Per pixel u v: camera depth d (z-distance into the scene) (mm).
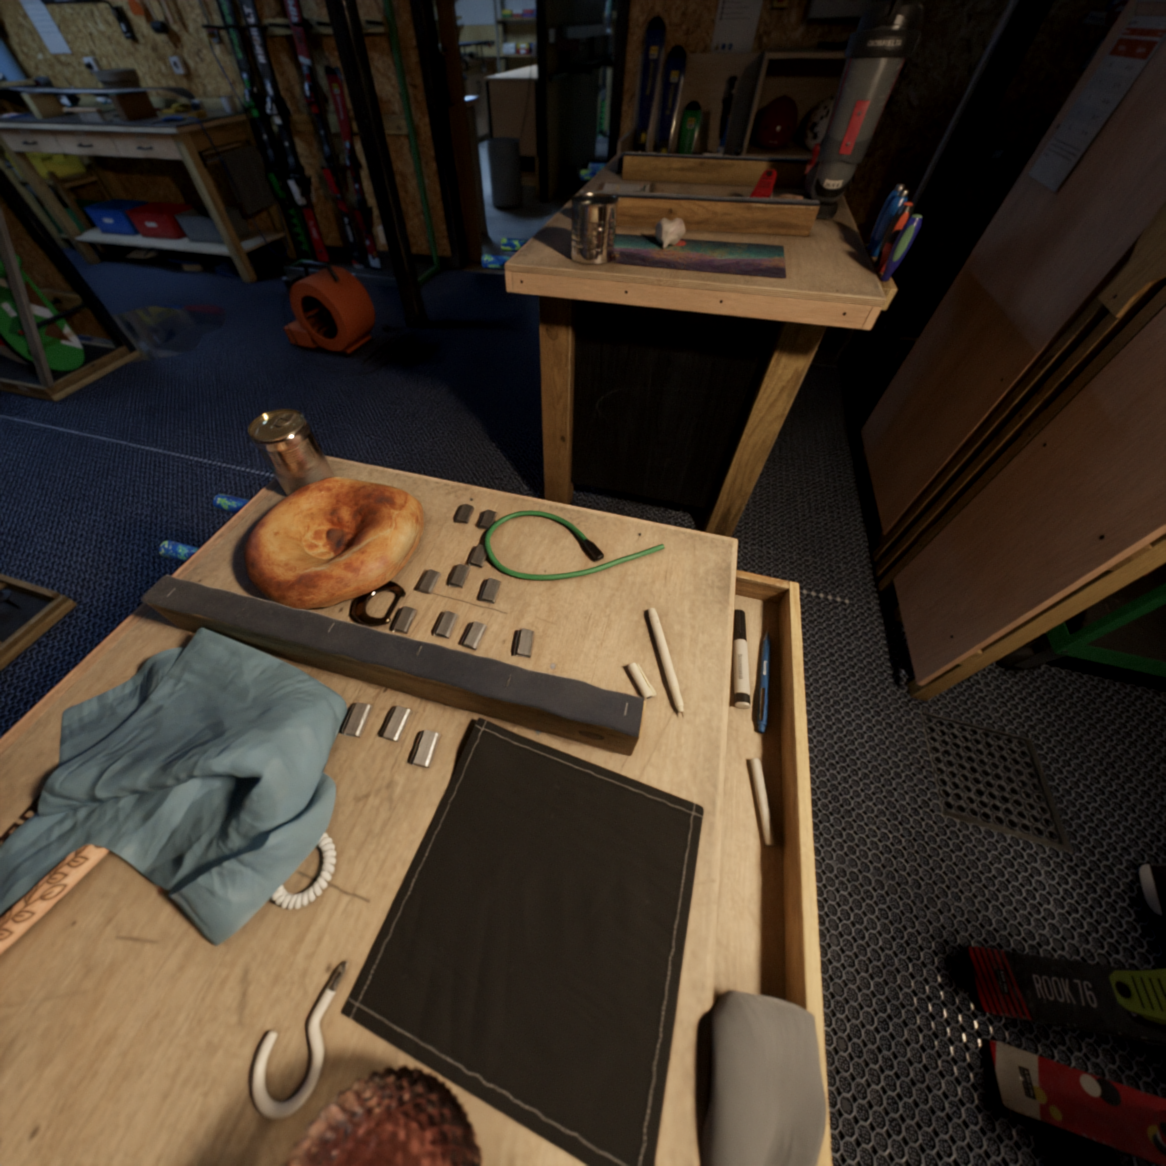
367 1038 313
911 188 2517
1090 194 1023
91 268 3763
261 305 3206
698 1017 316
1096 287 956
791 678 503
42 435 2236
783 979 372
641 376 1344
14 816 405
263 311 3143
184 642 516
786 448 2063
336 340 2608
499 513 640
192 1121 290
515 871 371
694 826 389
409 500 615
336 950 342
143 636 522
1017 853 1068
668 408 1396
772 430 1297
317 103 2848
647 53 2381
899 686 1335
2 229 2096
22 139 3153
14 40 3309
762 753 486
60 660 1434
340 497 625
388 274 3453
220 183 3650
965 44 2113
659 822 392
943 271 2304
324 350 2752
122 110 2881
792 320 946
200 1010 323
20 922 345
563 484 1708
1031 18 1548
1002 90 1677
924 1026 890
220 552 602
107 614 1541
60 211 3550
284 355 2725
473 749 425
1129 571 819
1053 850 1070
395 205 2450
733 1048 294
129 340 2681
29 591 1559
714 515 1601
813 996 337
